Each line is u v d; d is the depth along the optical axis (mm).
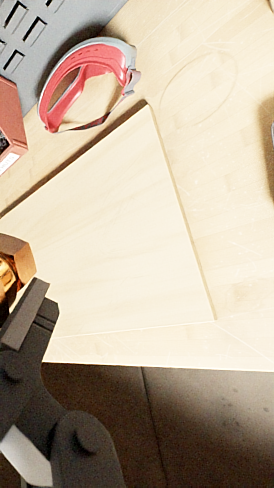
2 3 358
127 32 382
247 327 291
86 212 434
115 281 398
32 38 403
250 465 1003
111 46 337
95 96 428
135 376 1348
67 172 462
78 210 447
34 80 481
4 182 633
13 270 94
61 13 380
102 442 51
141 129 358
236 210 294
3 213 642
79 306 454
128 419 1389
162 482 1264
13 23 378
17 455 58
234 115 292
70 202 459
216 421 1082
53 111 473
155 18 351
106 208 405
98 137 427
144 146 356
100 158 409
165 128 347
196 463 1147
